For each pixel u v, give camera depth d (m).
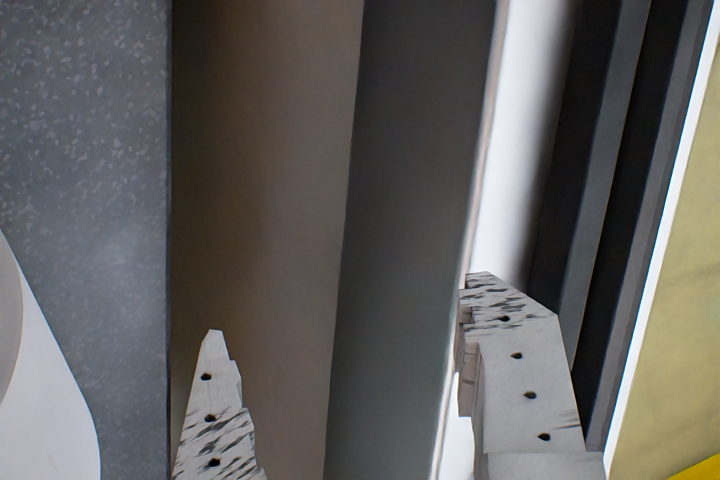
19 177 0.364
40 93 0.354
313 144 0.434
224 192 0.494
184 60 0.491
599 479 0.232
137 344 0.418
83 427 0.310
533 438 0.251
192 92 0.493
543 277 0.369
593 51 0.329
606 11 0.322
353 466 0.439
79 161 0.372
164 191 0.392
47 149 0.364
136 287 0.406
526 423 0.254
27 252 0.379
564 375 0.264
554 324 0.275
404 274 0.383
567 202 0.353
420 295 0.380
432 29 0.341
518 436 0.252
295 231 0.460
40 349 0.289
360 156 0.385
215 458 0.249
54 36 0.348
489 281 0.285
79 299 0.397
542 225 0.364
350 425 0.433
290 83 0.435
